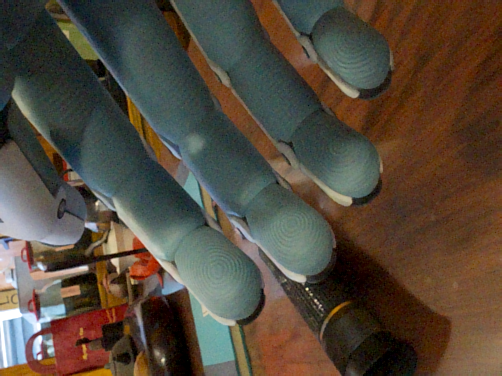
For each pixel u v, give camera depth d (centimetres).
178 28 138.4
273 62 10.6
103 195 10.6
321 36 9.1
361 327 17.4
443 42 14.3
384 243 18.5
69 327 138.9
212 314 9.2
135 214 10.2
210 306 8.9
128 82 10.2
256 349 34.6
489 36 12.6
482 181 13.5
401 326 17.9
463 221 14.4
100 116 9.6
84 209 11.8
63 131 9.3
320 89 21.9
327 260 9.2
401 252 17.5
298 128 10.1
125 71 10.0
